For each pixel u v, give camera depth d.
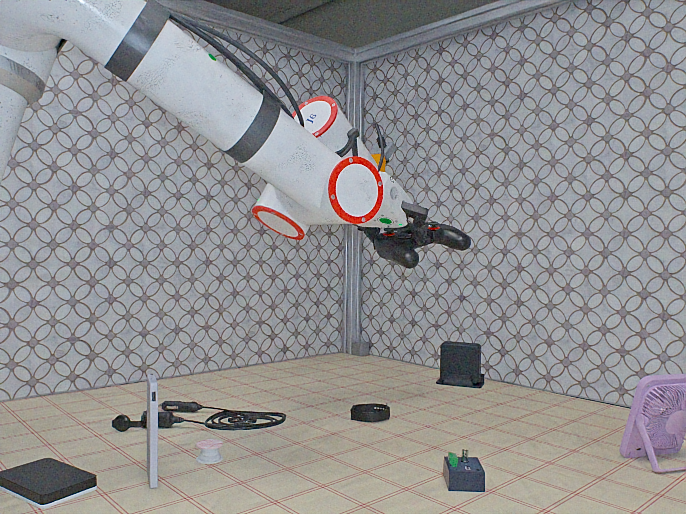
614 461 0.892
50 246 1.227
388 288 1.698
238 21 1.469
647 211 1.172
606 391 1.234
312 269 1.703
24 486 0.724
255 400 1.220
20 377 1.188
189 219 1.438
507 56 1.410
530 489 0.786
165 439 0.966
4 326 1.166
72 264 1.257
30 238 1.197
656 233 1.159
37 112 1.200
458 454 0.919
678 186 1.126
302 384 1.367
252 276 1.566
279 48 1.608
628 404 1.199
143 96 1.355
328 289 1.746
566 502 0.746
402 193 0.944
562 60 1.305
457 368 1.379
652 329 1.164
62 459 0.865
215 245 1.489
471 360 1.367
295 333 1.663
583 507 0.731
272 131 0.638
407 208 0.943
